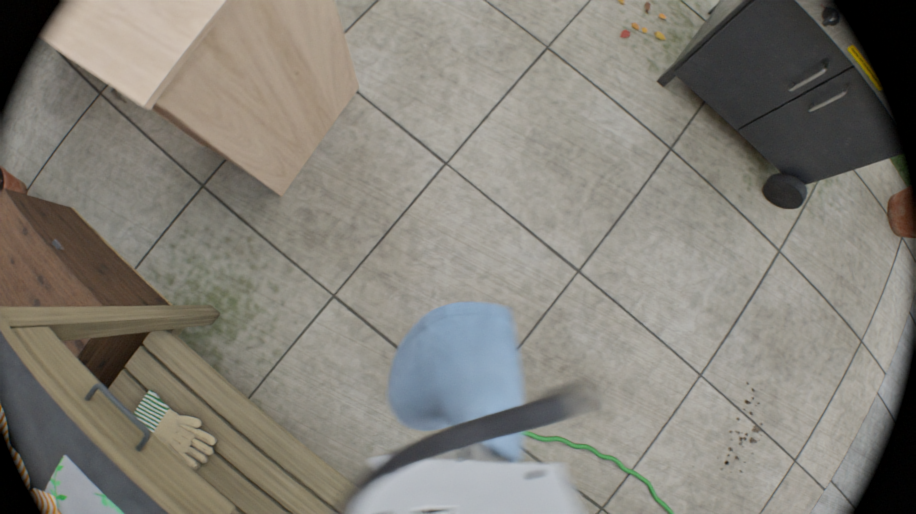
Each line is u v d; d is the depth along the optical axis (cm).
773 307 148.0
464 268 141.4
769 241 149.8
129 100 137.9
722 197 149.7
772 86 115.6
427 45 146.1
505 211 143.9
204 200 137.4
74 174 134.8
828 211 152.7
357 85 140.6
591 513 138.4
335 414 135.4
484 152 144.7
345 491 111.0
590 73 149.4
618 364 142.4
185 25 64.6
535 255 143.3
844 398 147.7
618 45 151.1
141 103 63.3
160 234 135.7
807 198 152.5
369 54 144.5
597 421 140.6
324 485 110.8
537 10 149.9
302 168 140.2
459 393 33.1
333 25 104.5
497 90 146.6
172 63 64.1
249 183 138.7
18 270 99.3
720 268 147.5
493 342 40.3
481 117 145.5
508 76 147.2
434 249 141.2
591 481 139.1
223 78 80.0
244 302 135.9
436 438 9.3
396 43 145.4
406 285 139.7
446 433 9.2
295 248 138.3
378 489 19.2
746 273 148.1
